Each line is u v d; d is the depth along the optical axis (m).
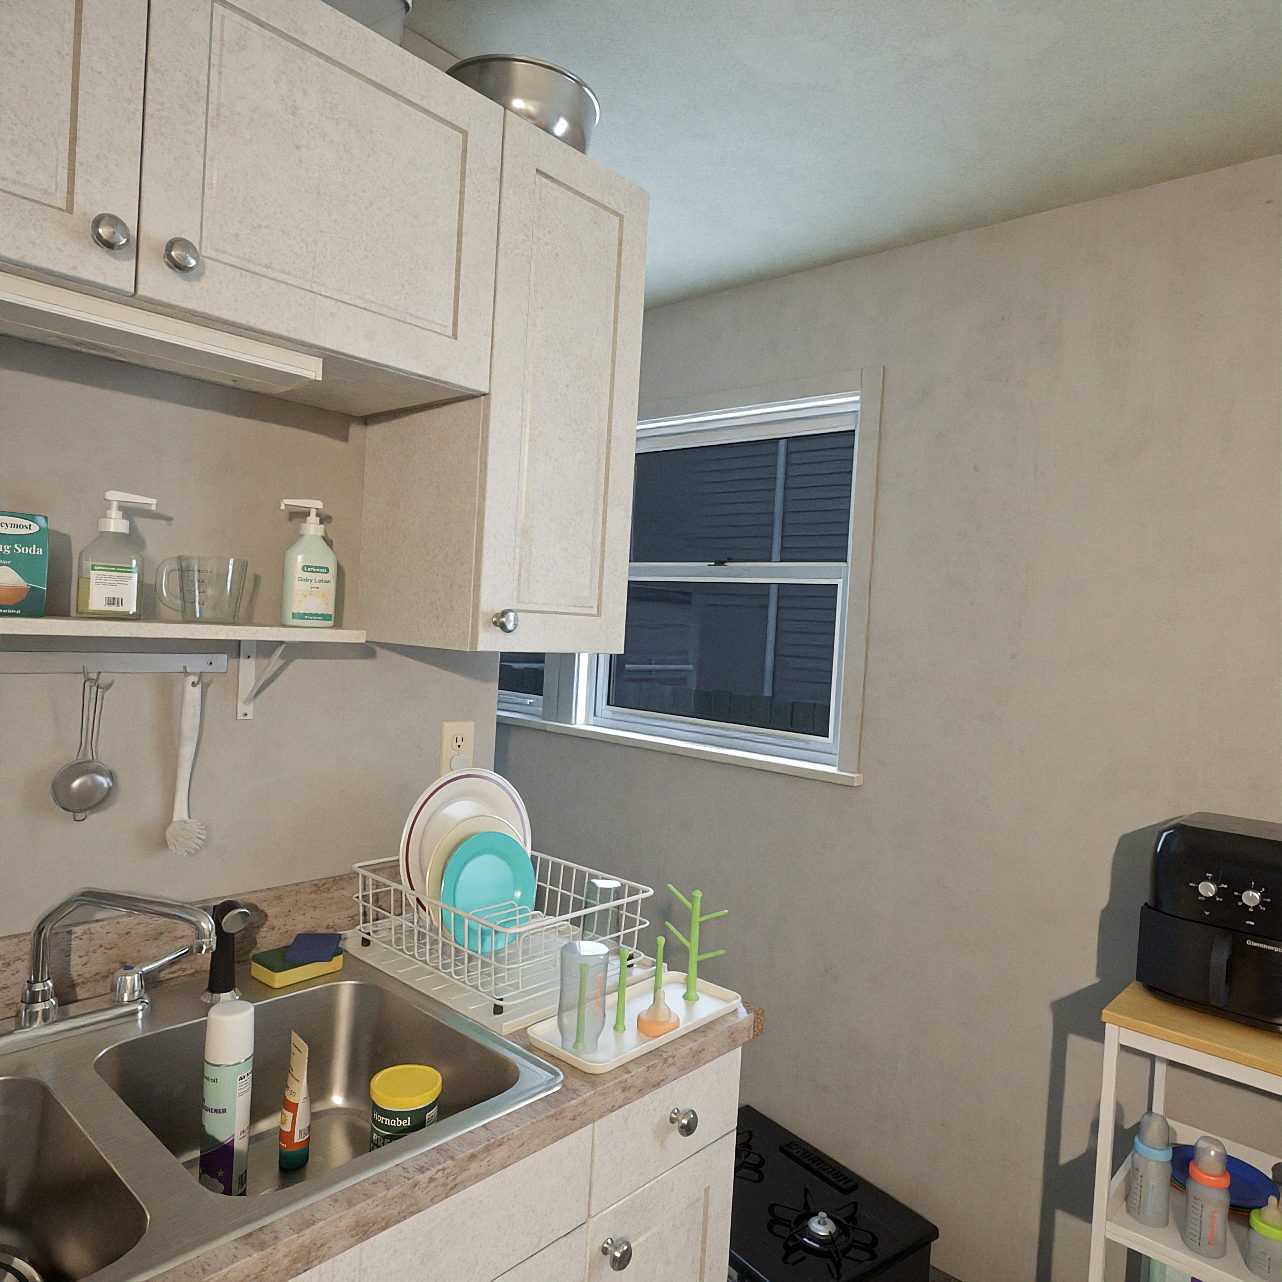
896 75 1.562
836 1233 1.924
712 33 1.480
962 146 1.775
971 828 2.098
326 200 1.085
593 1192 1.115
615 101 1.690
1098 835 1.918
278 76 1.034
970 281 2.130
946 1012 2.126
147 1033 1.125
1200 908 1.504
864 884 2.273
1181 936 1.522
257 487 1.366
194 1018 1.171
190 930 1.311
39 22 0.864
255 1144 1.204
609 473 1.464
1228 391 1.781
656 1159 1.202
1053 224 2.009
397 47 1.142
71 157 0.894
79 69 0.891
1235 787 1.758
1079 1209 1.925
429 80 1.179
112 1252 0.843
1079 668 1.951
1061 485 1.984
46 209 0.876
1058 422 1.991
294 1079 1.168
